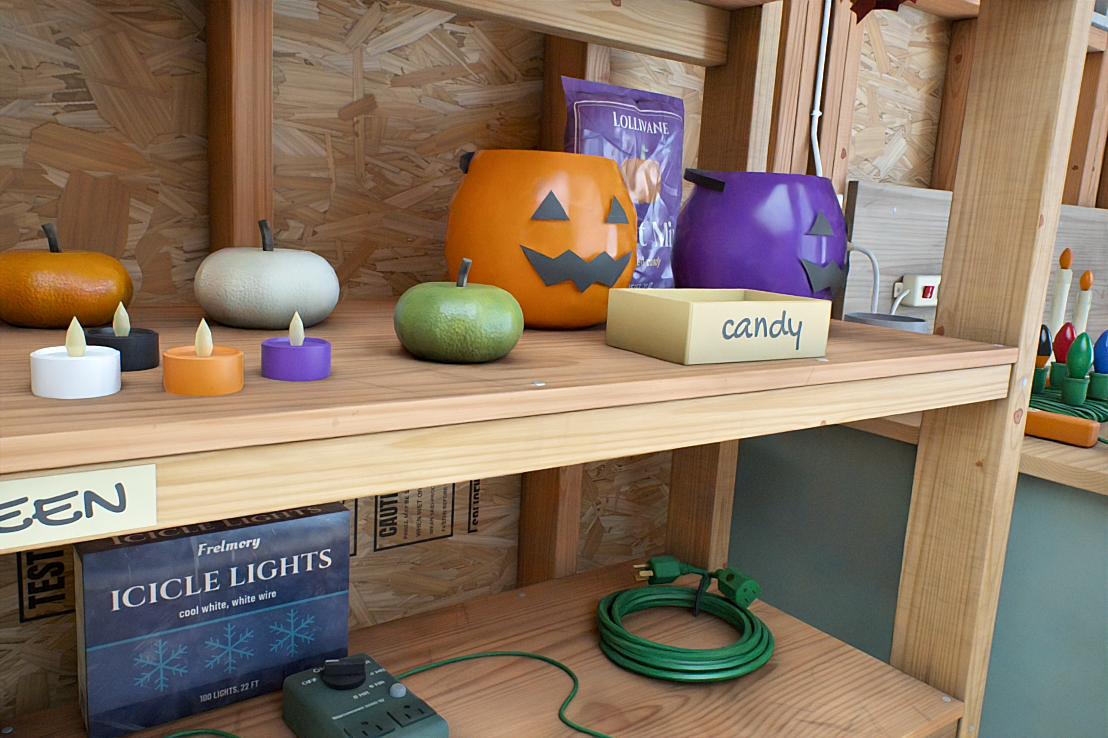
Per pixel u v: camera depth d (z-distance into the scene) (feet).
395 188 3.241
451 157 3.357
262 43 2.595
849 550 3.630
